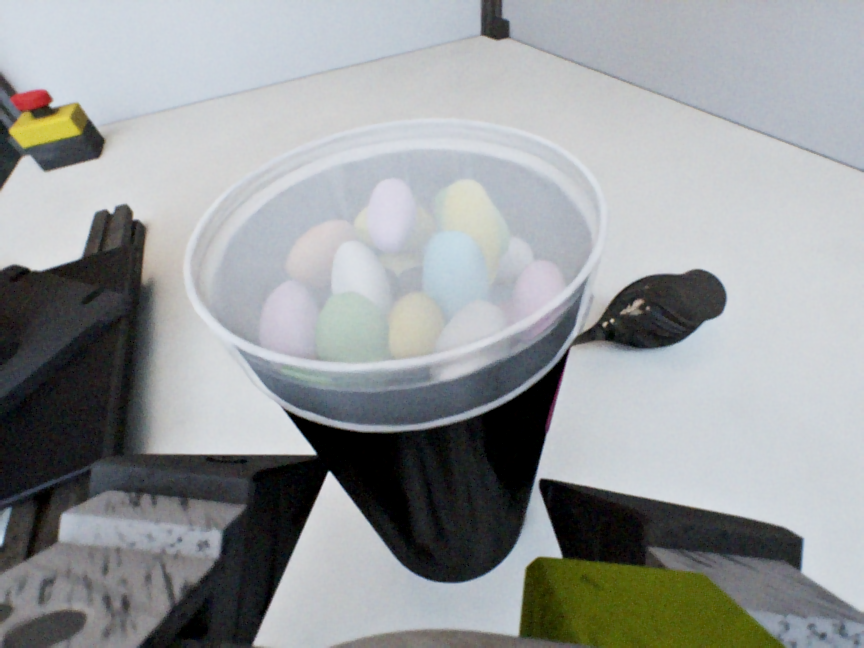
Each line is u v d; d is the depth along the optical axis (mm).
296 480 87
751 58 404
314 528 200
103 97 607
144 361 286
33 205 465
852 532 178
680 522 65
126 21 565
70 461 197
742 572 59
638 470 204
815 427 210
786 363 237
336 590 181
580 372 246
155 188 465
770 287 277
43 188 494
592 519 84
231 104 637
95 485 63
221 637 59
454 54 704
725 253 304
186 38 602
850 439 204
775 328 254
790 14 364
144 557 54
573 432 220
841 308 260
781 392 225
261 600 76
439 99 568
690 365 242
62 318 256
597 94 528
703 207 344
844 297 265
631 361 248
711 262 299
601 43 562
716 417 219
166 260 366
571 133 460
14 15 520
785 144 401
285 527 83
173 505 61
